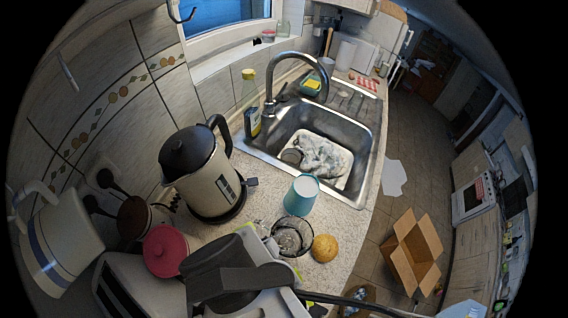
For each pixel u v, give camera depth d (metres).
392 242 1.060
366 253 1.180
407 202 1.379
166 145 0.260
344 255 0.392
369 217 0.436
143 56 0.176
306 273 0.374
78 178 0.165
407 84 2.370
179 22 0.079
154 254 0.250
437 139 1.925
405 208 1.351
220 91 0.448
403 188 1.450
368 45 0.646
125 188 0.304
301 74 0.778
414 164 1.606
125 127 0.238
